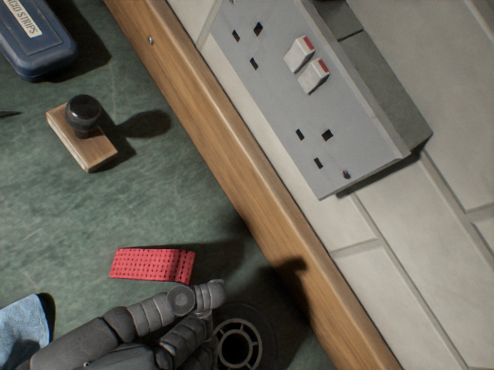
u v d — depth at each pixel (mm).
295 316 435
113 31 450
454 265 275
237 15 270
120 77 438
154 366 213
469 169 235
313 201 362
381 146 229
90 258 375
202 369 252
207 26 363
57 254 366
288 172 371
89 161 380
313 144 272
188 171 436
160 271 346
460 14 201
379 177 290
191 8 369
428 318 318
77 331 215
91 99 345
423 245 288
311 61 231
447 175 247
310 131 268
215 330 364
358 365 397
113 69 437
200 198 432
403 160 267
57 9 433
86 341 210
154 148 429
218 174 437
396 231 302
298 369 419
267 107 291
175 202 421
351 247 351
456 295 286
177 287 243
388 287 338
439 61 219
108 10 455
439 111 232
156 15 385
